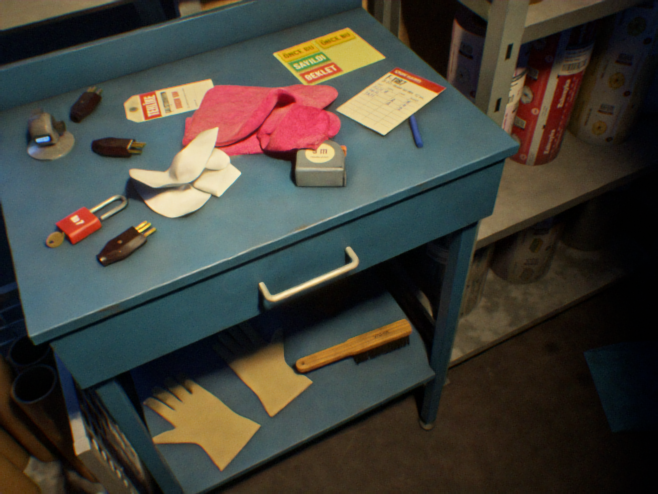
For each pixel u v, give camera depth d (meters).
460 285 1.193
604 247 1.914
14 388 1.200
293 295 0.921
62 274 0.775
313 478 1.588
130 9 3.303
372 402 1.399
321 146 0.868
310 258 0.879
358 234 0.893
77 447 1.019
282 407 1.396
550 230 1.659
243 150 0.917
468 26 1.103
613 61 1.321
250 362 1.474
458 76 1.163
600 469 1.576
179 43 1.079
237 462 1.318
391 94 0.991
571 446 1.619
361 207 0.838
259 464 1.324
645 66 1.311
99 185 0.885
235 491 1.573
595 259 1.883
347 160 0.901
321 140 0.861
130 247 0.783
